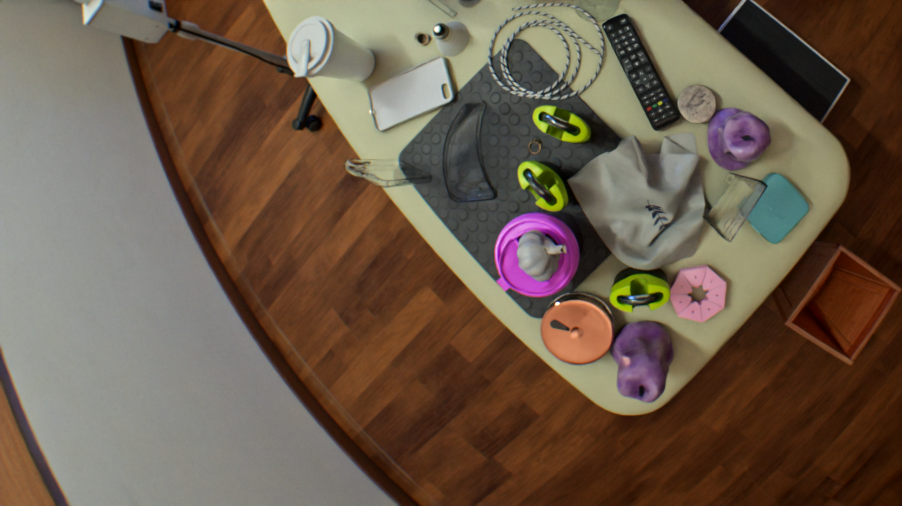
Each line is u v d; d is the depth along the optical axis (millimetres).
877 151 1291
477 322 1087
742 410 1057
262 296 1021
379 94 608
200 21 1257
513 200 582
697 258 580
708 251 583
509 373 1051
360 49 578
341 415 942
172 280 796
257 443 656
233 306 946
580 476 967
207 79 1200
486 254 559
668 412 1047
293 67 472
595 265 566
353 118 599
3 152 460
